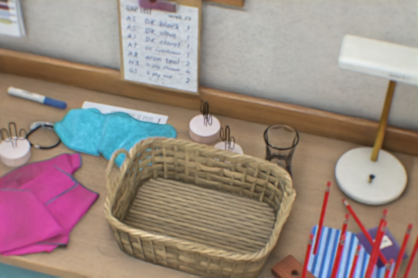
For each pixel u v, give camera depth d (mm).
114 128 1699
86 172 1684
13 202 1603
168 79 1715
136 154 1606
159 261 1533
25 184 1639
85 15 1716
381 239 1397
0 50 1822
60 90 1832
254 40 1654
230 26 1644
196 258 1482
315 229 1602
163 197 1643
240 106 1756
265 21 1614
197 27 1598
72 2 1699
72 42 1779
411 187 1679
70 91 1831
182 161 1637
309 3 1557
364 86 1666
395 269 1453
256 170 1598
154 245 1491
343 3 1537
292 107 1727
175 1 1567
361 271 1542
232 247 1564
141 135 1705
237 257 1442
